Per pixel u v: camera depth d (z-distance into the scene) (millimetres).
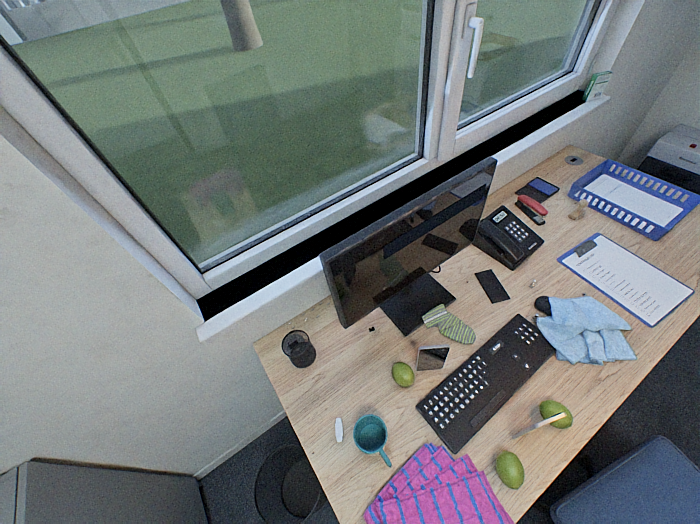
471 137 1083
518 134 1195
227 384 1048
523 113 1183
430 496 668
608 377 810
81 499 787
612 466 919
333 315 1012
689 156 1633
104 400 768
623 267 1008
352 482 724
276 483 1350
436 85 868
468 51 829
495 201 1272
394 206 1006
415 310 979
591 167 1345
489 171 774
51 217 471
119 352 703
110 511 845
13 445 693
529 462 713
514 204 1250
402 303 1000
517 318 923
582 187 1266
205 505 1326
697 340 1546
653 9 1140
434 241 840
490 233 1046
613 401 774
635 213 1070
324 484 727
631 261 1020
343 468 743
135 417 877
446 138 1006
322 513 1269
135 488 975
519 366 835
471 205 834
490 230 1051
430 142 1006
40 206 455
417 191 1042
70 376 667
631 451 940
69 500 757
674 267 994
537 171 1365
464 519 639
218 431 1223
